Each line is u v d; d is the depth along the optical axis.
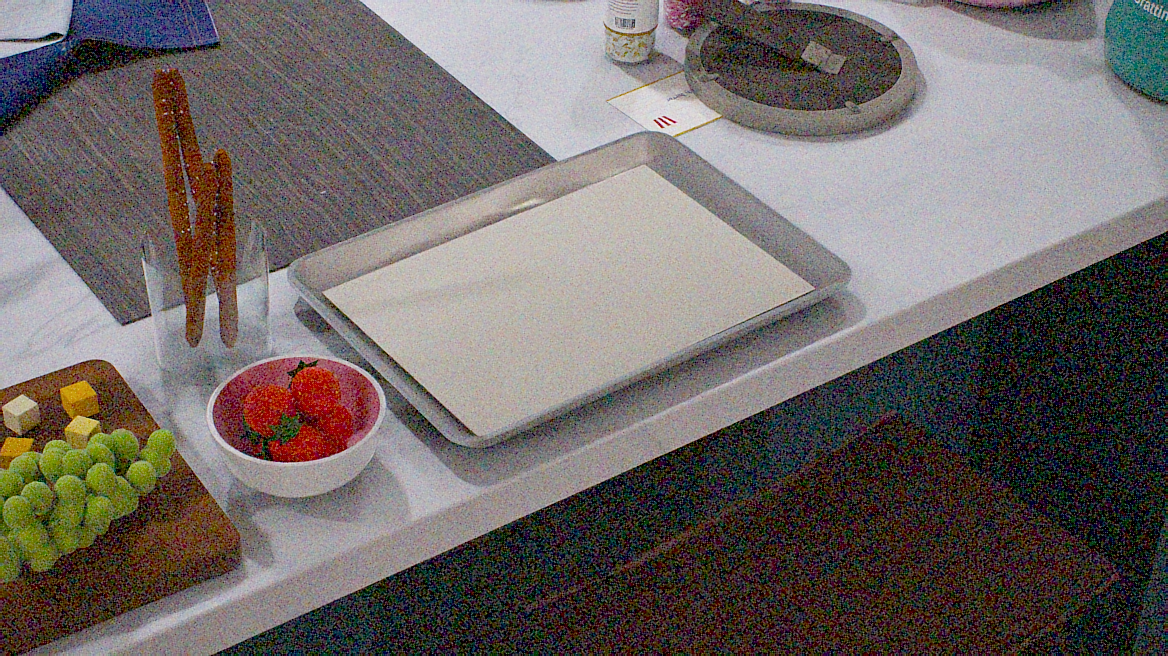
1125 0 1.810
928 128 1.768
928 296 1.586
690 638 1.672
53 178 1.683
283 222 1.641
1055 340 2.100
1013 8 1.928
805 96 1.772
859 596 1.718
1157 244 1.940
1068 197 1.692
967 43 1.878
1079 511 2.156
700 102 1.792
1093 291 2.031
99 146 1.720
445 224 1.629
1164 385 1.994
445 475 1.421
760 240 1.633
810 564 1.745
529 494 1.436
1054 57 1.861
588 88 1.807
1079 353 2.077
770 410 2.039
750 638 1.679
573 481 1.456
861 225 1.656
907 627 1.692
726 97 1.768
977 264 1.619
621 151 1.704
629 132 1.755
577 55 1.850
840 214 1.668
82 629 1.303
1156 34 1.779
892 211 1.672
